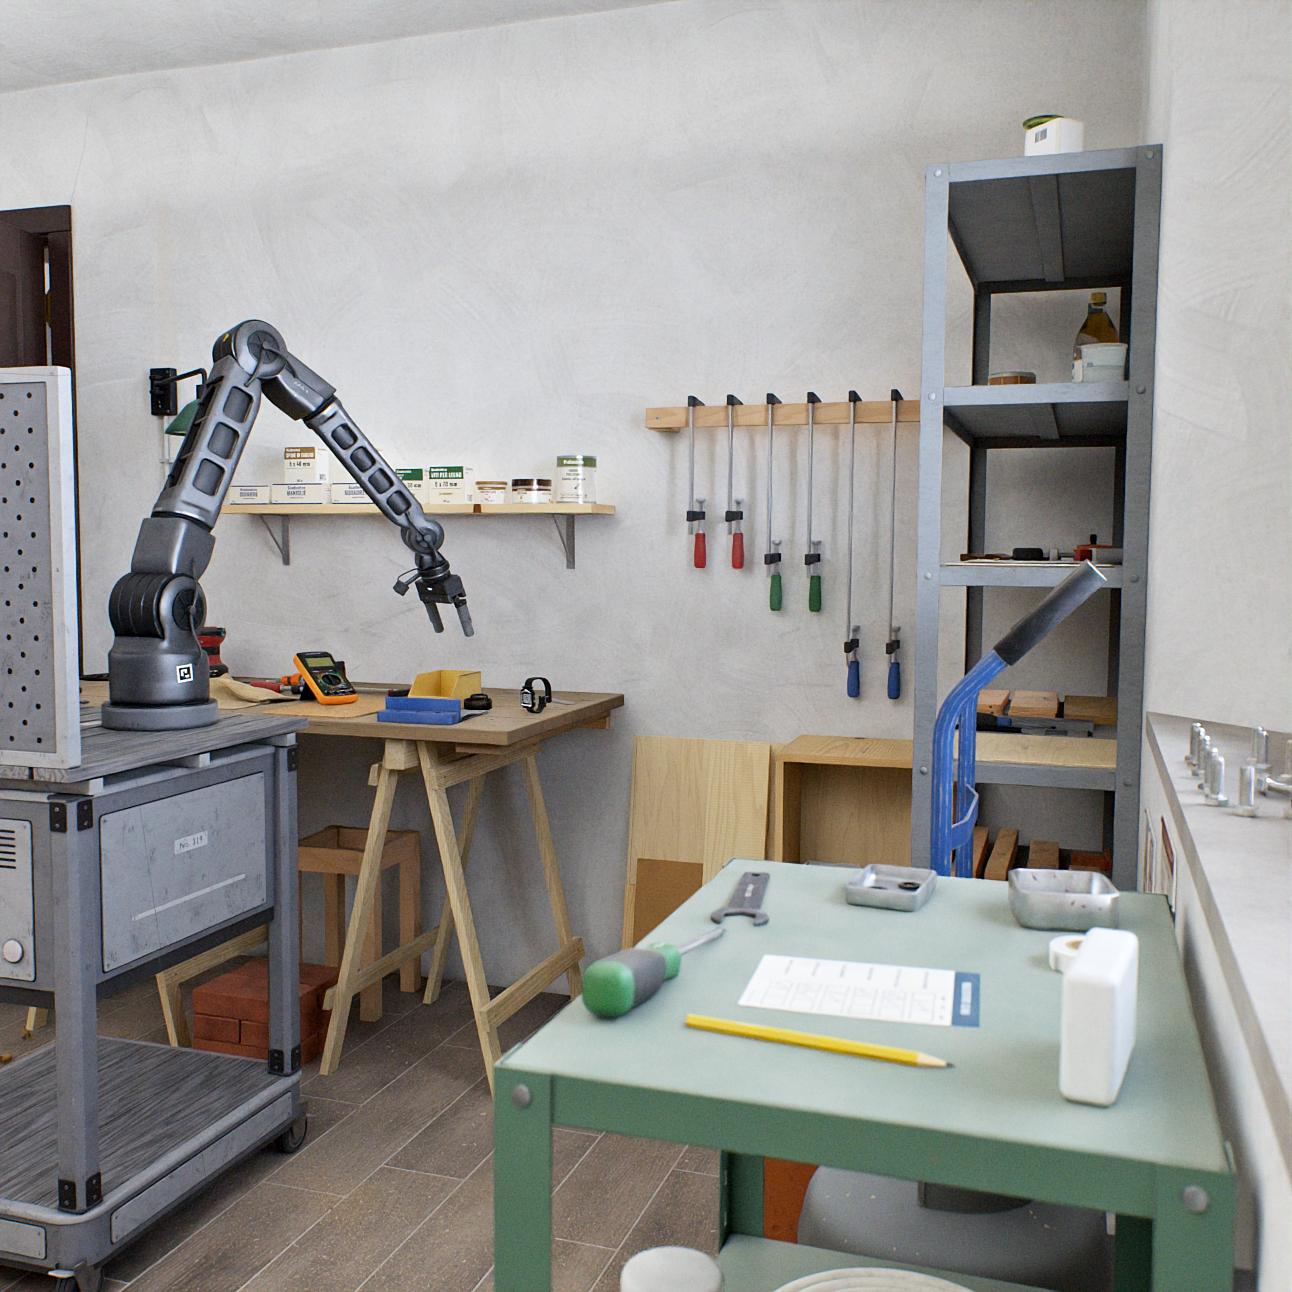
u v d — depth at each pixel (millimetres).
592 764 3342
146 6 3191
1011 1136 646
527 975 2959
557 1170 2454
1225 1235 613
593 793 3347
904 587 3062
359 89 3423
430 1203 2328
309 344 3525
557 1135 2599
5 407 1897
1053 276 2794
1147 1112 675
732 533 3189
